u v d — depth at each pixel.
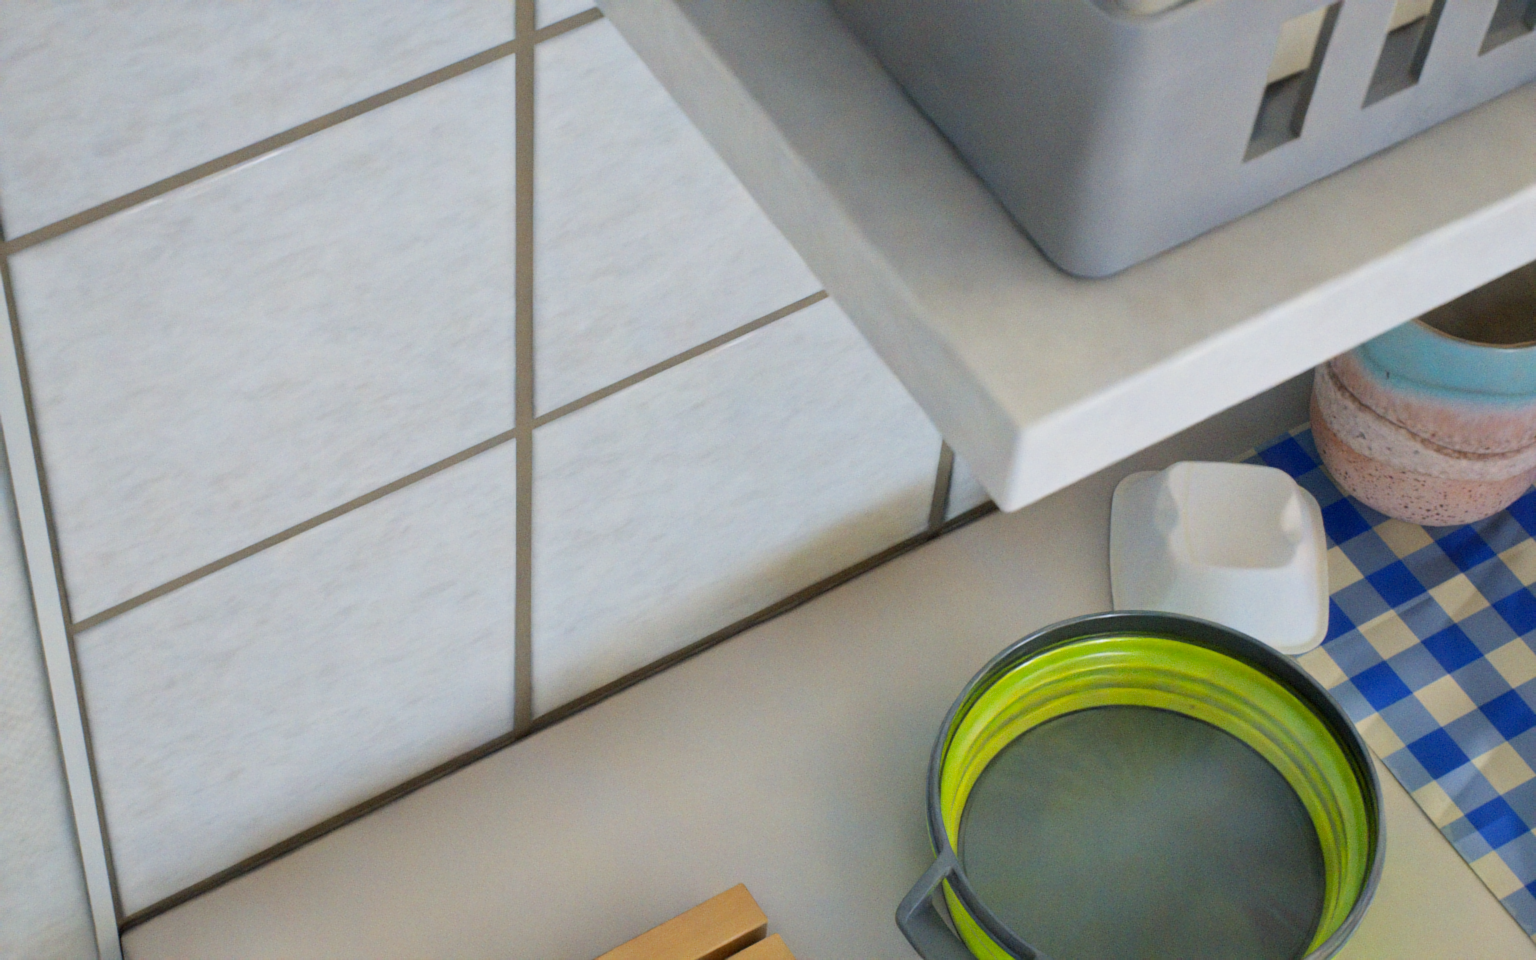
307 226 0.847
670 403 0.992
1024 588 1.125
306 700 1.000
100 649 0.926
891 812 1.072
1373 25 0.553
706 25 0.600
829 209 0.579
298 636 0.974
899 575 1.125
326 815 1.052
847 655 1.106
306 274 0.860
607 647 1.073
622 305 0.944
